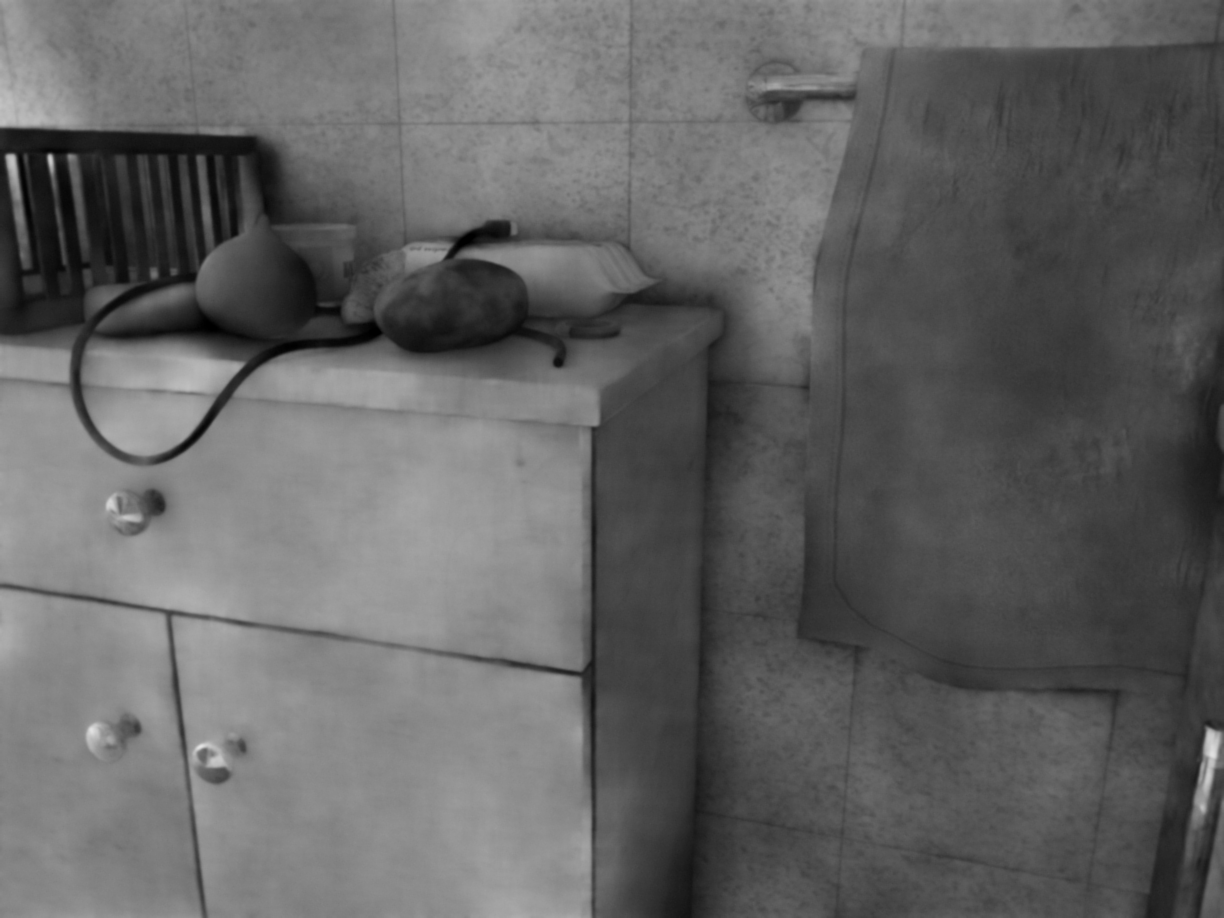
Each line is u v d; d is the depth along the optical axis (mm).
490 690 629
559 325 701
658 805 820
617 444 627
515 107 847
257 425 630
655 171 827
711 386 859
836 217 697
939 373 695
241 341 675
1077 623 709
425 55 859
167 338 685
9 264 670
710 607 911
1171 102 626
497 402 565
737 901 982
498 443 584
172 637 700
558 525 587
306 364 600
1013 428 683
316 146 909
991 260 660
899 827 912
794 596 886
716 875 981
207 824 730
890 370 721
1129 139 634
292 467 630
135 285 701
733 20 781
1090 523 700
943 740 879
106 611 706
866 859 930
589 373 579
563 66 827
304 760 688
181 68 928
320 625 655
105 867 773
